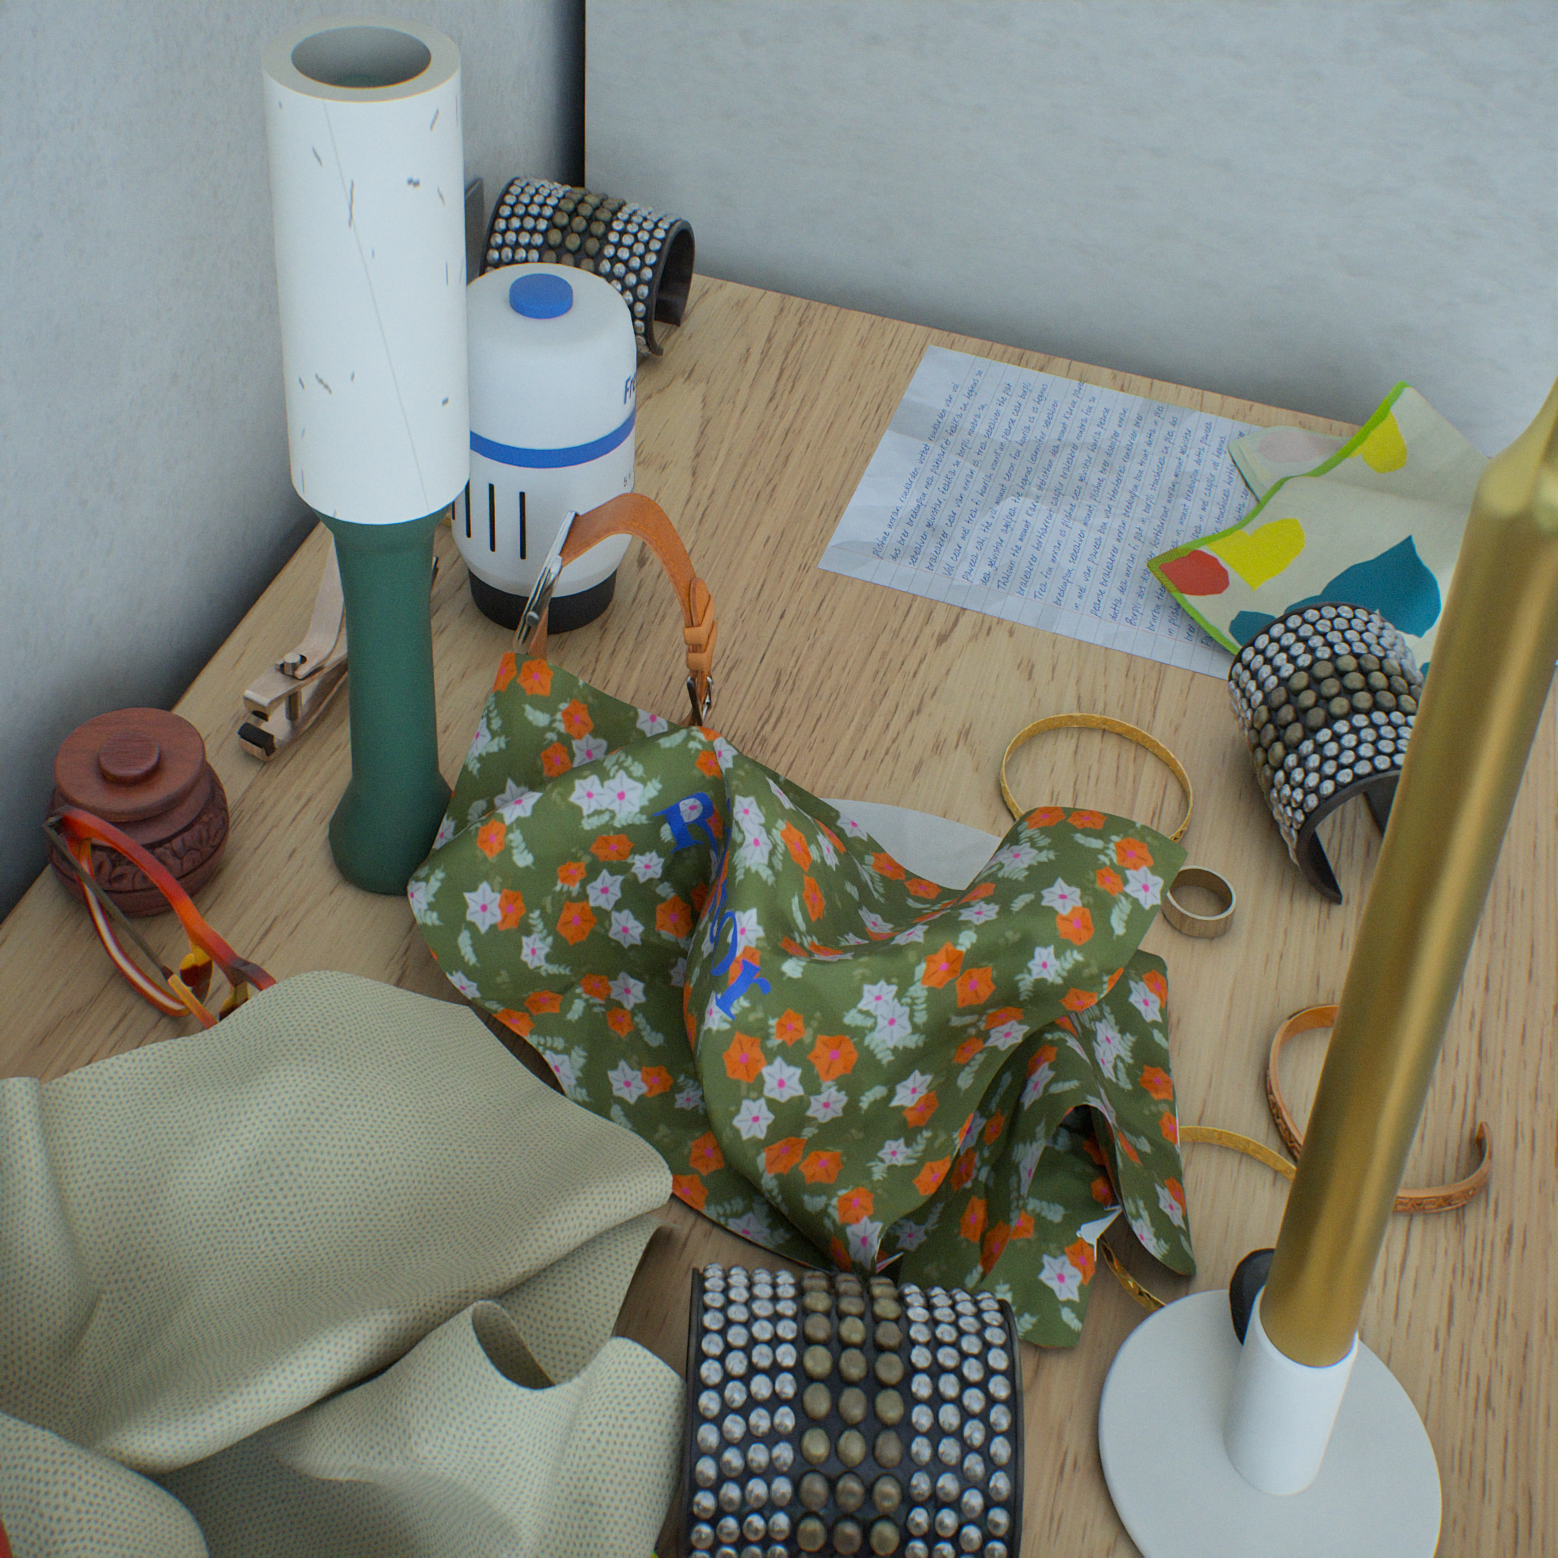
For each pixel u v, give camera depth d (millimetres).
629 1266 500
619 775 607
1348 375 949
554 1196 498
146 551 707
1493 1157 600
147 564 710
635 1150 516
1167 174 931
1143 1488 507
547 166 1011
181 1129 517
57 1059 591
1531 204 891
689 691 681
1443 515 787
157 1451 445
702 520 811
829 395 886
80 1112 520
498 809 613
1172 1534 499
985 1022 567
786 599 776
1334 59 887
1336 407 958
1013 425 878
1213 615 777
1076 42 916
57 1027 600
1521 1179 595
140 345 680
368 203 533
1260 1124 603
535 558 727
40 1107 492
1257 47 894
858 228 986
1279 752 677
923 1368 478
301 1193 509
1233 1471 510
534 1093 553
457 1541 460
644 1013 611
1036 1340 540
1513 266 905
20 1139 486
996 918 573
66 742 636
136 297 673
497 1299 490
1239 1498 505
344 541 593
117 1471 433
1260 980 647
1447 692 389
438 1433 434
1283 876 682
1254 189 923
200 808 634
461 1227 501
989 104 940
